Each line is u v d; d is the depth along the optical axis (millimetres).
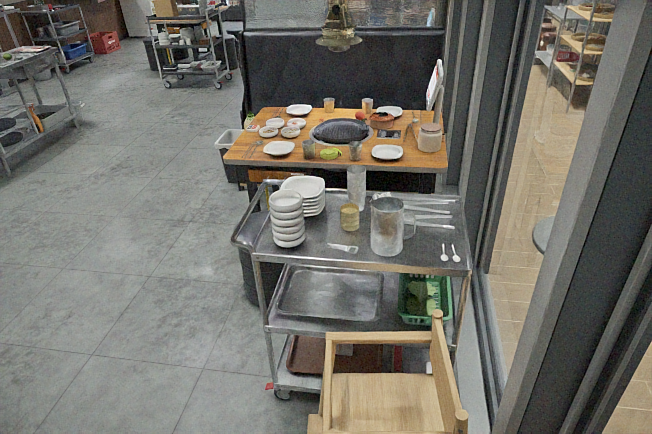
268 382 2079
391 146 2410
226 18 9815
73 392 2073
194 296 2581
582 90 5219
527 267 2674
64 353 2268
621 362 938
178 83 6086
